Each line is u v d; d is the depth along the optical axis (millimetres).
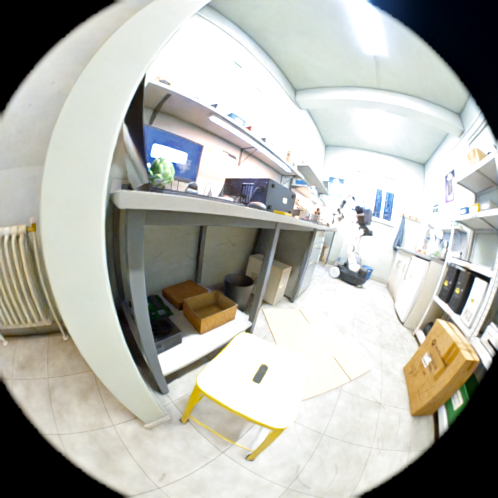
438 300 618
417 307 945
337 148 2981
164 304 866
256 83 1049
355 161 2754
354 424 278
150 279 973
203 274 1363
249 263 1612
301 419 396
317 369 714
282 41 647
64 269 109
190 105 605
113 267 744
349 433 236
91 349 141
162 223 332
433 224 1030
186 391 507
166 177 480
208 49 548
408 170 1874
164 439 226
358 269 2258
